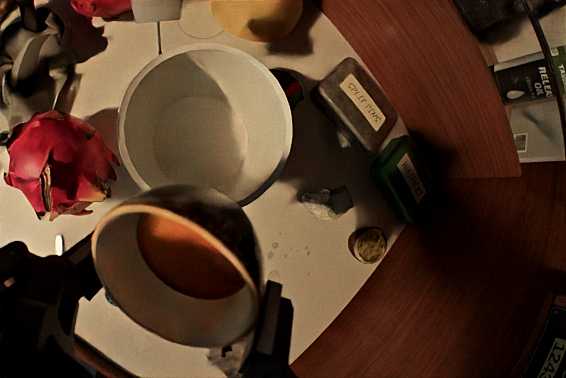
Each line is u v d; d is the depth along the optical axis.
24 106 0.142
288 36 0.286
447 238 0.303
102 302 0.200
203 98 0.245
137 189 0.222
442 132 0.306
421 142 0.354
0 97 0.138
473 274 0.227
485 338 0.154
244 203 0.172
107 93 0.209
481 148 0.264
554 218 0.166
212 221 0.066
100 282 0.078
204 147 0.245
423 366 0.183
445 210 0.346
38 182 0.118
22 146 0.113
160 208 0.061
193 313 0.094
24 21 0.126
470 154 0.287
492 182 0.299
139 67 0.221
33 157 0.115
